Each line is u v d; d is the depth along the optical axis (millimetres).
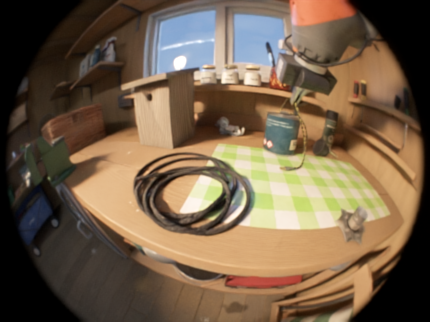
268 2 263
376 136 223
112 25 352
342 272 221
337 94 411
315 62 132
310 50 118
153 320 292
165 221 145
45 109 518
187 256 122
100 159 324
